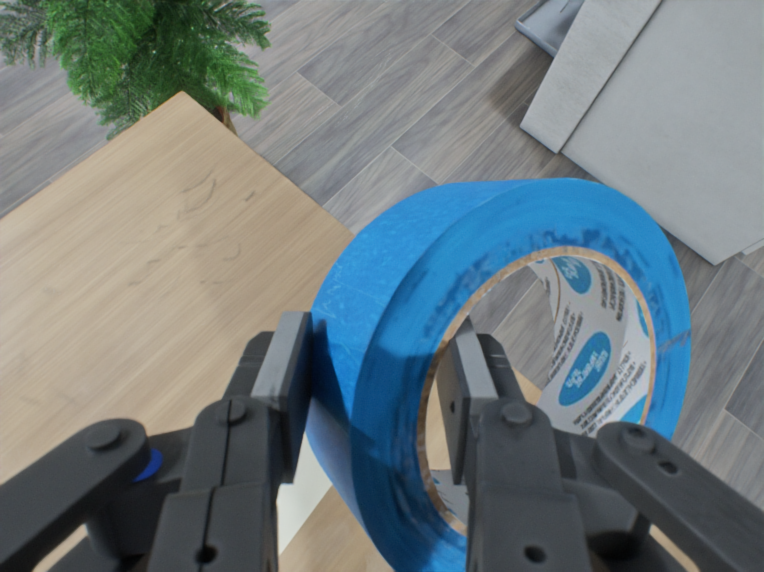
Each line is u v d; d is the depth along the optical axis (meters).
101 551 0.080
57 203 0.404
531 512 0.062
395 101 1.595
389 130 1.554
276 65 1.596
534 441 0.081
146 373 0.366
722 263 1.511
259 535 0.058
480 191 0.119
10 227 0.393
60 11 0.759
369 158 1.512
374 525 0.111
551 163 1.573
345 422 0.106
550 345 1.365
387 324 0.104
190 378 0.368
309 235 0.417
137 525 0.079
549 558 0.056
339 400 0.109
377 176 1.493
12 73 1.487
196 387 0.366
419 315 0.107
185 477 0.072
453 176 1.520
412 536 0.116
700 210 1.400
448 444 0.109
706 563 0.065
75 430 0.348
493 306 1.387
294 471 0.101
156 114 0.442
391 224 0.128
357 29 1.682
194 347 0.376
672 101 1.232
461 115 1.602
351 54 1.642
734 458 1.309
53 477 0.071
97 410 0.354
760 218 1.296
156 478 0.078
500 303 1.392
